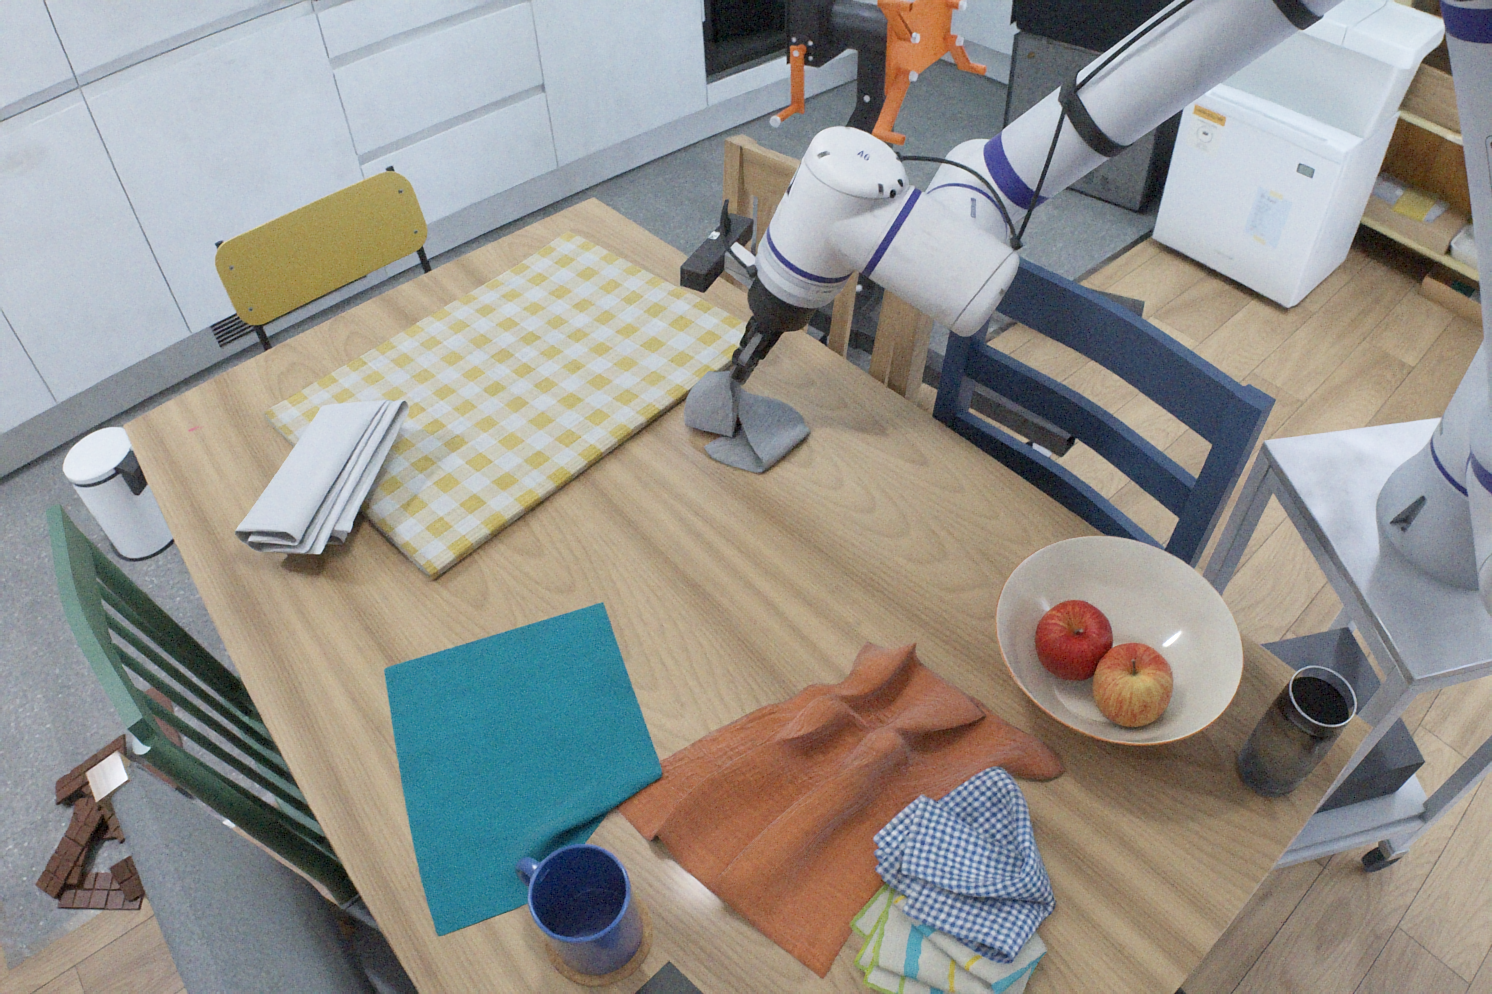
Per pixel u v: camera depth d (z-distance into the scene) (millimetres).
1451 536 1000
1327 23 2104
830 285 987
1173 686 907
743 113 3445
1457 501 983
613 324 1384
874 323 2360
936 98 3576
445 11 2448
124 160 2110
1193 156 2549
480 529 1114
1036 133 912
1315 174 2283
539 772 915
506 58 2648
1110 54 847
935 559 1076
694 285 1027
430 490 1166
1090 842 837
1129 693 848
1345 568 1052
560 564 1096
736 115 3429
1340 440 1194
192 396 1347
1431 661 952
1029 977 754
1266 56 2304
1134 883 806
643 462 1203
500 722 955
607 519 1140
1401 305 2597
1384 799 1361
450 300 1470
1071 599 974
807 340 1355
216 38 2113
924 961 762
